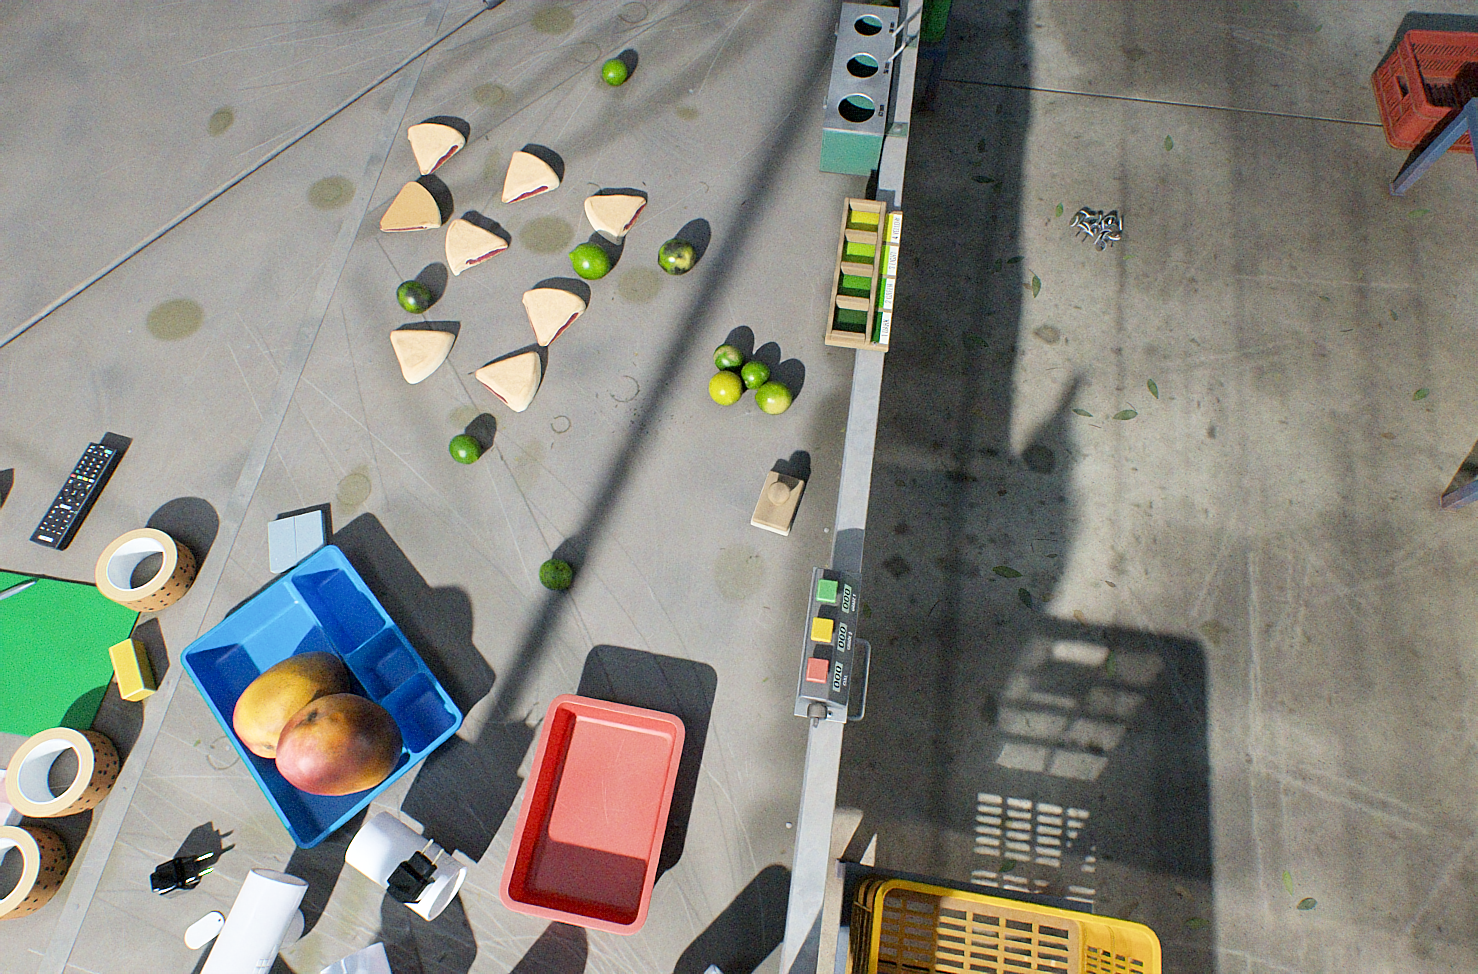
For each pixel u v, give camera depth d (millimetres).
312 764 1013
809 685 1074
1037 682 1897
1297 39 2604
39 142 1586
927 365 2200
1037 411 2146
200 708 1196
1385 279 2278
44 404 1380
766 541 1276
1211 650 1918
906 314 2258
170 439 1353
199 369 1400
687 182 1529
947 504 2057
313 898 1104
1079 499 2057
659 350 1401
